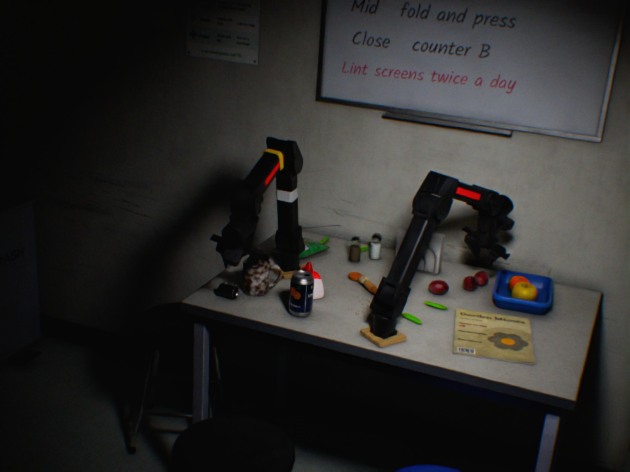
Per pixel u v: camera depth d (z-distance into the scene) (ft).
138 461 9.582
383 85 8.993
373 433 10.387
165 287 11.062
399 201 9.391
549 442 7.030
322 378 10.557
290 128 9.623
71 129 10.832
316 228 9.907
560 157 8.554
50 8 10.365
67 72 10.572
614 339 8.943
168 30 9.828
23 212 11.030
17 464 9.397
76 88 10.597
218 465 7.150
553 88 8.328
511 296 8.276
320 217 9.840
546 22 8.157
